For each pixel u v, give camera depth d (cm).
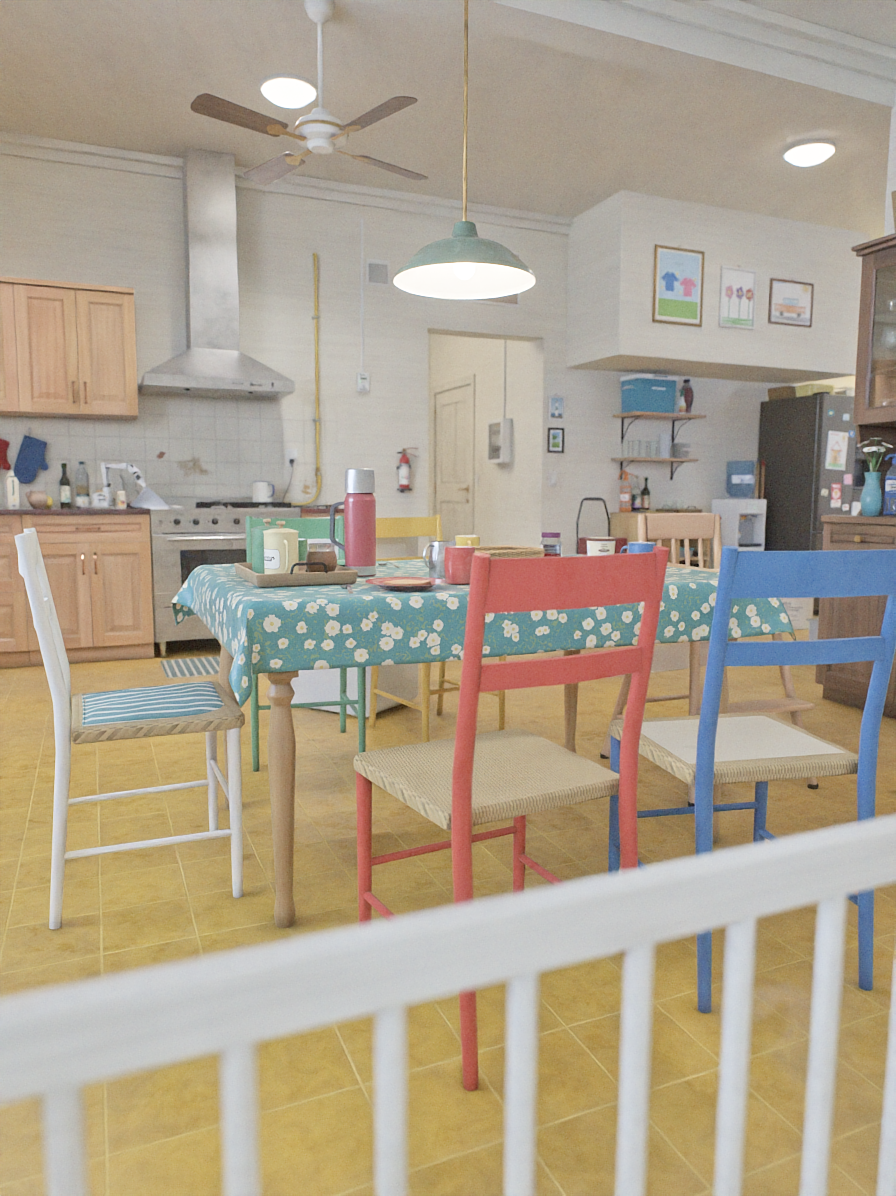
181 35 383.6
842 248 659.6
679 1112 134.0
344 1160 124.0
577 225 630.9
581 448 668.8
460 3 320.5
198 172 512.1
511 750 173.7
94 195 513.9
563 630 201.9
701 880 56.0
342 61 406.5
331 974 46.1
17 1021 40.0
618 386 676.1
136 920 193.7
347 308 582.9
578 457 668.7
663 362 625.5
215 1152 125.4
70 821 252.0
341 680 342.7
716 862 57.2
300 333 572.1
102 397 497.8
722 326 622.1
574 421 663.6
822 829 248.3
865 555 152.7
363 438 597.6
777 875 58.7
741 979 59.0
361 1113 133.6
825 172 543.1
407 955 47.9
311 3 353.6
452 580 212.7
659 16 347.9
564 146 505.2
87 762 307.3
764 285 633.3
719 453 723.3
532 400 665.5
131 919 194.2
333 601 180.0
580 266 629.5
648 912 54.5
